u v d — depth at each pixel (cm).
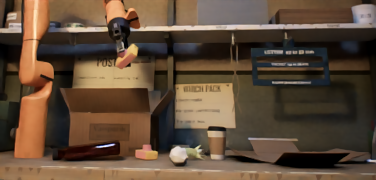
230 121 173.2
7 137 146.6
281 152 142.7
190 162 113.6
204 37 166.8
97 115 137.2
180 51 183.9
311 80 145.3
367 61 173.8
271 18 183.3
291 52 148.9
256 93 175.4
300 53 148.4
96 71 185.5
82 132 136.5
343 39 167.6
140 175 94.0
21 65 127.9
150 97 162.9
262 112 173.1
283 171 94.9
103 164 105.6
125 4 192.8
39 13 132.2
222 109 174.9
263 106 173.7
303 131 169.4
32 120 123.1
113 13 126.4
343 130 167.8
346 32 154.9
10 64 191.3
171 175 93.2
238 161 118.7
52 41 178.6
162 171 93.7
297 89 174.0
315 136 168.4
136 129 134.1
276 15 158.9
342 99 171.0
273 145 150.0
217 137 122.8
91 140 135.4
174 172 93.3
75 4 195.6
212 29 153.2
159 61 183.7
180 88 179.3
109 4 131.0
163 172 93.6
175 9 189.4
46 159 117.6
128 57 113.0
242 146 170.5
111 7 129.4
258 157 127.8
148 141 132.5
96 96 133.2
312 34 159.0
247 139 171.0
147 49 185.8
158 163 109.7
